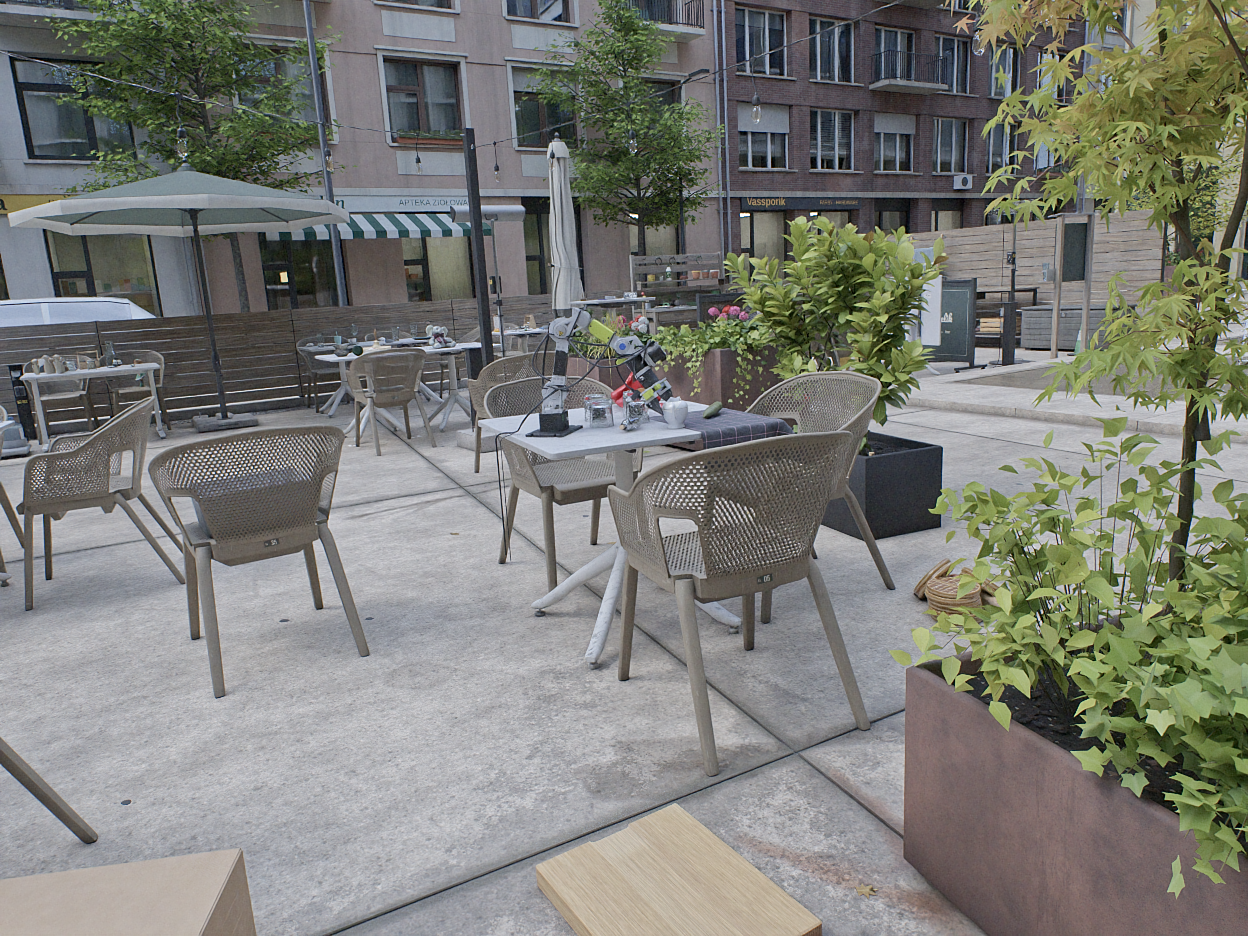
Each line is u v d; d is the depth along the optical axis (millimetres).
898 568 3469
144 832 1990
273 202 7565
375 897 1729
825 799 1968
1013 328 9685
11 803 2141
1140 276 11136
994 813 1446
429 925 1644
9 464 7241
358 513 4879
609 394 3767
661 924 1548
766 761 2136
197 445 2565
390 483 5629
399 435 7599
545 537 3296
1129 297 11295
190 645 3090
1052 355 10241
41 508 3537
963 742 1497
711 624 3010
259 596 3572
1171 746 1193
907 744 1650
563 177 8061
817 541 3882
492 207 7150
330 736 2383
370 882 1775
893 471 3824
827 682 2533
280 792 2122
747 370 5719
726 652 2776
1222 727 1033
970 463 5252
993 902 1477
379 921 1662
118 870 1385
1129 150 1178
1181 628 1242
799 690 2493
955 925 1568
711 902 1596
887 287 3829
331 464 2870
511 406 3666
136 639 3176
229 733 2432
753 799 1983
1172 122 1254
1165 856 1145
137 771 2258
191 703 2632
